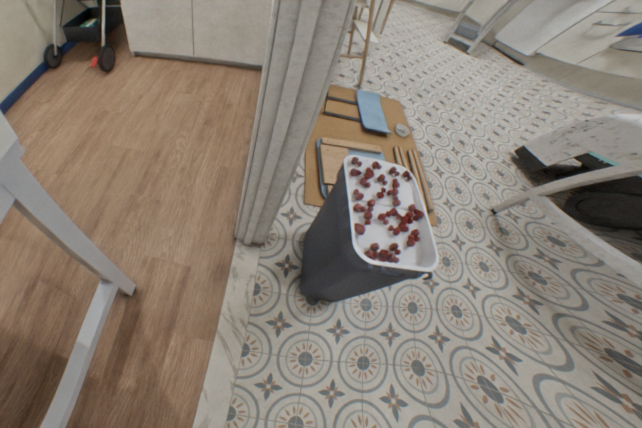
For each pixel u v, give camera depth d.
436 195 1.173
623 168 0.777
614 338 0.788
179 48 1.767
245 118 1.493
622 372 0.739
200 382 0.721
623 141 1.015
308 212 1.127
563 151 1.128
